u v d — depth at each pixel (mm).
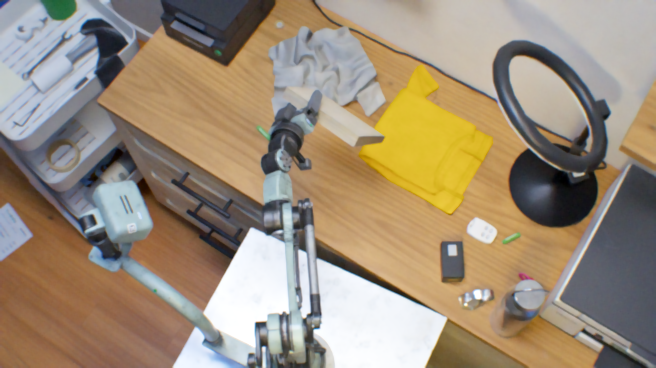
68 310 2437
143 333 2409
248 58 1858
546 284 1643
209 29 1756
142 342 2399
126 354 2384
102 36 1962
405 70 1843
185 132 1784
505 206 1711
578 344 1592
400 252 1672
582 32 1444
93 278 2478
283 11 1909
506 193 1723
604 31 1405
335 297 1605
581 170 1249
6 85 1953
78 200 2581
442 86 1826
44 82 1909
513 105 1215
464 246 1677
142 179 2609
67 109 1872
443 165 1744
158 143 1829
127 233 1191
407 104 1786
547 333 1602
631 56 1416
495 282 1645
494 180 1735
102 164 2416
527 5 1475
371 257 1669
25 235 2533
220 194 1911
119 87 1831
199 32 1796
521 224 1695
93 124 2194
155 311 2436
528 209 1692
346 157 1758
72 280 2475
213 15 1740
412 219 1701
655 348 1421
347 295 1606
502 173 1741
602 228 1515
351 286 1613
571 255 1667
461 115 1797
